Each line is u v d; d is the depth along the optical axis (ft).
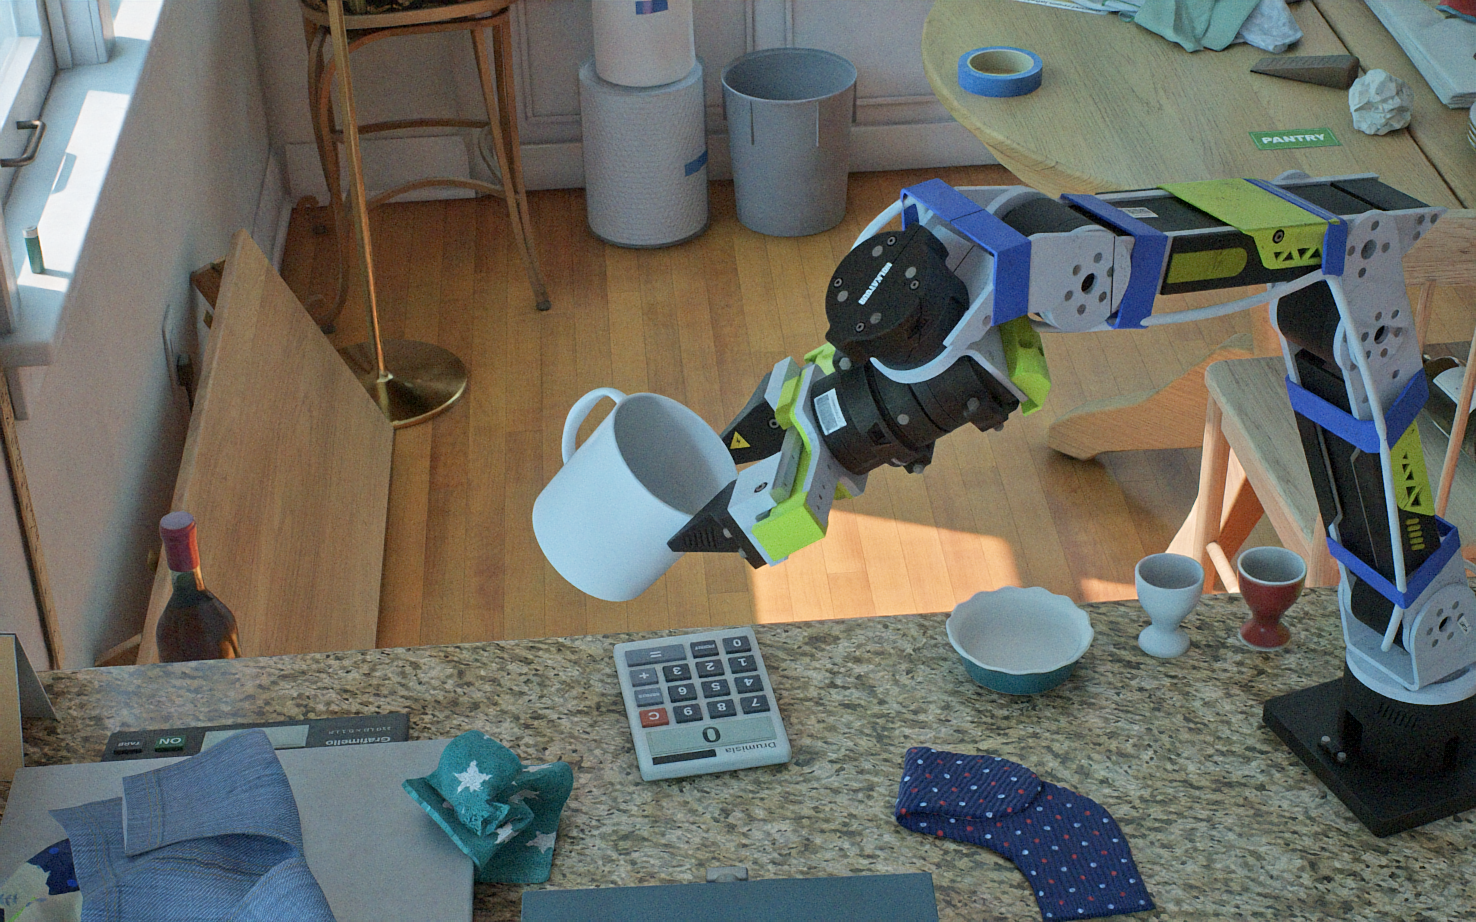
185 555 7.290
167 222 11.036
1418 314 8.147
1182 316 4.242
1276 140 9.366
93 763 5.396
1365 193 4.600
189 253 11.570
